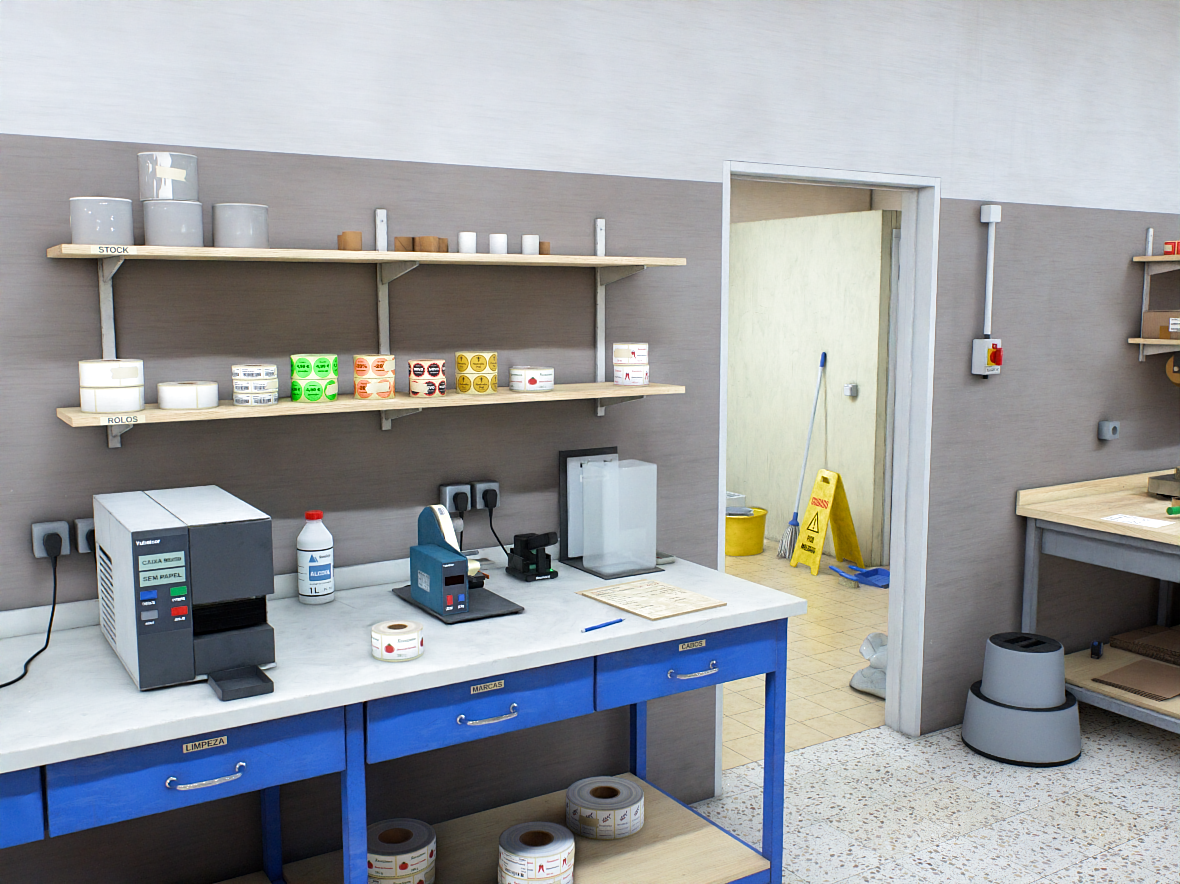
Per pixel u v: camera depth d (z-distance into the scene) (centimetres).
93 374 243.0
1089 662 457.4
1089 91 442.4
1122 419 477.3
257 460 283.4
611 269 324.6
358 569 298.8
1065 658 462.5
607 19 323.5
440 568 265.8
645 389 311.6
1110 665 453.7
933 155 400.0
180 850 283.5
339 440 294.3
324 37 281.0
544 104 315.7
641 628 262.3
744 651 281.3
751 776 393.4
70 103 252.4
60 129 251.9
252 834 293.1
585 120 323.2
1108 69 447.2
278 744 219.4
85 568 264.5
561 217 322.4
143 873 279.2
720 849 302.3
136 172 261.3
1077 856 336.7
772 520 776.2
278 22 274.7
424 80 296.1
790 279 744.3
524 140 313.5
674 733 365.0
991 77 411.7
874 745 420.6
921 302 410.9
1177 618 516.4
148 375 267.4
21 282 251.1
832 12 368.1
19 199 249.1
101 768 202.2
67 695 218.3
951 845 343.6
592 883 284.8
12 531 255.4
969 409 424.7
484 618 270.6
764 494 781.5
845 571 688.6
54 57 249.8
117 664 236.8
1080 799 375.1
